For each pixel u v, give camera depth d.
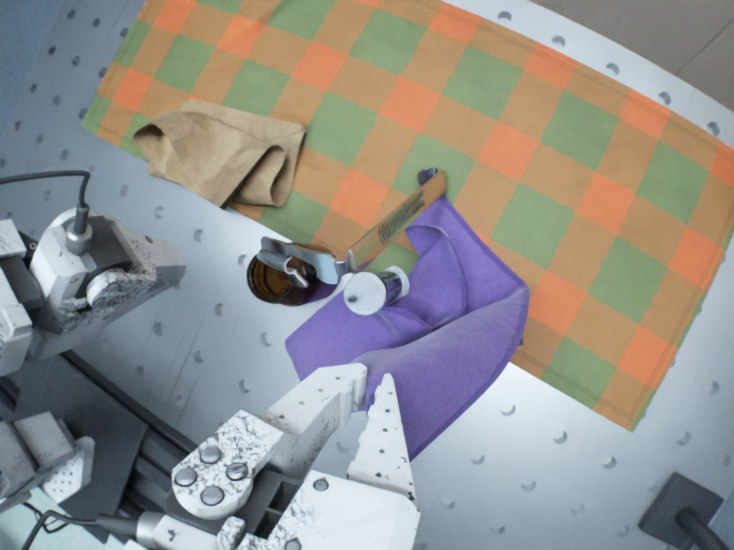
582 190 0.357
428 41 0.374
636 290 0.351
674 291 0.345
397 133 0.380
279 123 0.393
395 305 0.369
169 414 0.424
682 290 0.344
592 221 0.356
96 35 0.433
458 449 0.379
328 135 0.390
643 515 0.353
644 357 0.351
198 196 0.413
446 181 0.375
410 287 0.368
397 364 0.195
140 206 0.424
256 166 0.383
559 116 0.358
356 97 0.386
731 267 0.336
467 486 0.379
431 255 0.363
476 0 0.367
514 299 0.317
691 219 0.341
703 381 0.343
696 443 0.344
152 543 0.115
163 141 0.394
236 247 0.407
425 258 0.365
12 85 1.351
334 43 0.388
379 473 0.135
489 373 0.241
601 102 0.351
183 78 0.413
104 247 0.186
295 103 0.395
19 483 0.289
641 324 0.351
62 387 0.394
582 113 0.355
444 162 0.375
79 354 0.442
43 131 0.447
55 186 0.444
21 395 0.405
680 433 0.347
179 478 0.113
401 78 0.379
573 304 0.360
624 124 0.349
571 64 0.354
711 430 0.342
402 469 0.137
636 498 0.354
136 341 0.428
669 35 0.436
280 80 0.396
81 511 0.396
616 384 0.355
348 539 0.107
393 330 0.352
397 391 0.182
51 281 0.169
